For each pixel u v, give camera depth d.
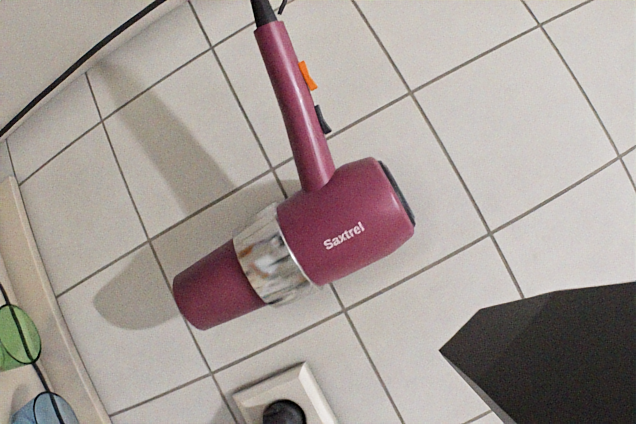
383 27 0.496
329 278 0.405
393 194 0.381
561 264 0.443
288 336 0.489
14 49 0.449
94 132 0.554
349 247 0.386
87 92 0.561
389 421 0.462
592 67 0.450
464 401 0.449
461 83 0.476
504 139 0.463
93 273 0.539
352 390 0.471
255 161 0.510
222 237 0.511
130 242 0.531
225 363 0.499
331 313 0.482
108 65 0.558
